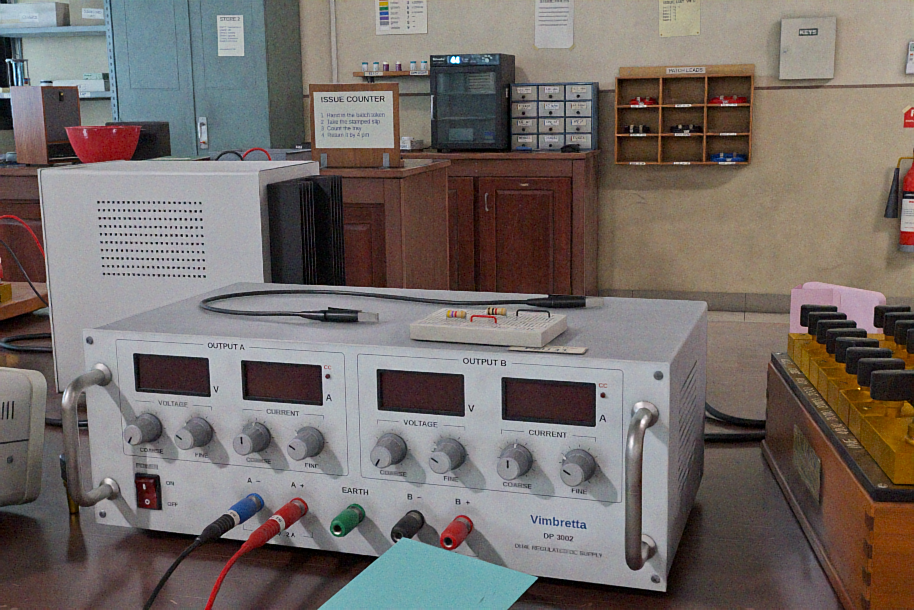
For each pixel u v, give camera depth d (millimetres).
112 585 669
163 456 717
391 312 763
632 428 585
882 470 604
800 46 5696
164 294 1024
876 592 584
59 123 4502
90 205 1026
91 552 718
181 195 1003
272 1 6060
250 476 700
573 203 5679
